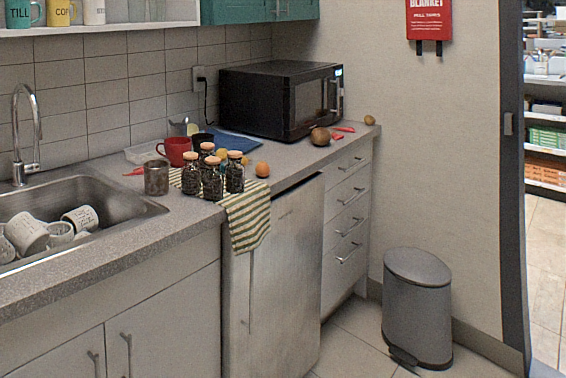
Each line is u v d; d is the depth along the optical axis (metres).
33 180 1.321
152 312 0.975
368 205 1.788
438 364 1.409
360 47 1.864
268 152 1.524
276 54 2.254
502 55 1.403
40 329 0.788
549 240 2.162
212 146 1.269
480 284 1.467
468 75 1.497
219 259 1.133
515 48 1.372
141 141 1.680
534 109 2.673
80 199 1.360
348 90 1.916
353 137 1.626
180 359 1.034
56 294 0.771
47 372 0.794
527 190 2.708
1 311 0.701
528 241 2.158
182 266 1.041
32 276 0.798
